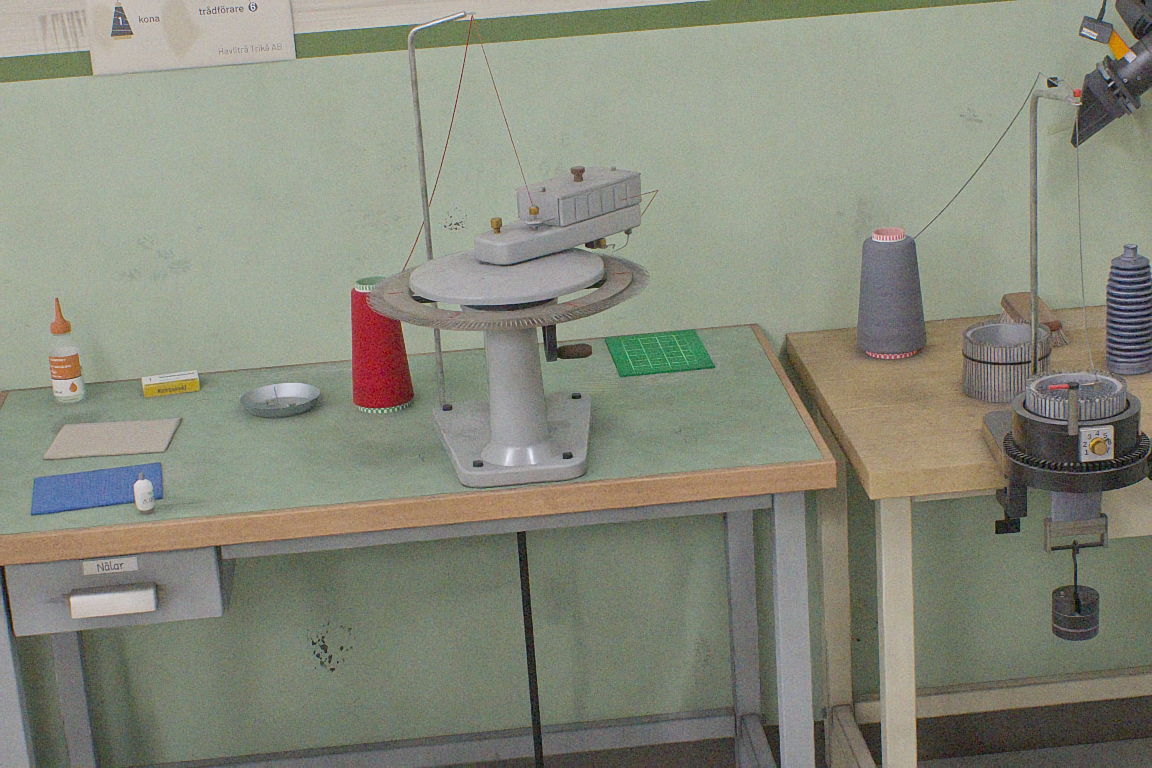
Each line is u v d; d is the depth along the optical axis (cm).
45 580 282.4
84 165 321.8
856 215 333.6
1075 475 262.5
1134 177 335.4
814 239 334.1
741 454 284.2
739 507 288.0
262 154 323.4
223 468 292.1
